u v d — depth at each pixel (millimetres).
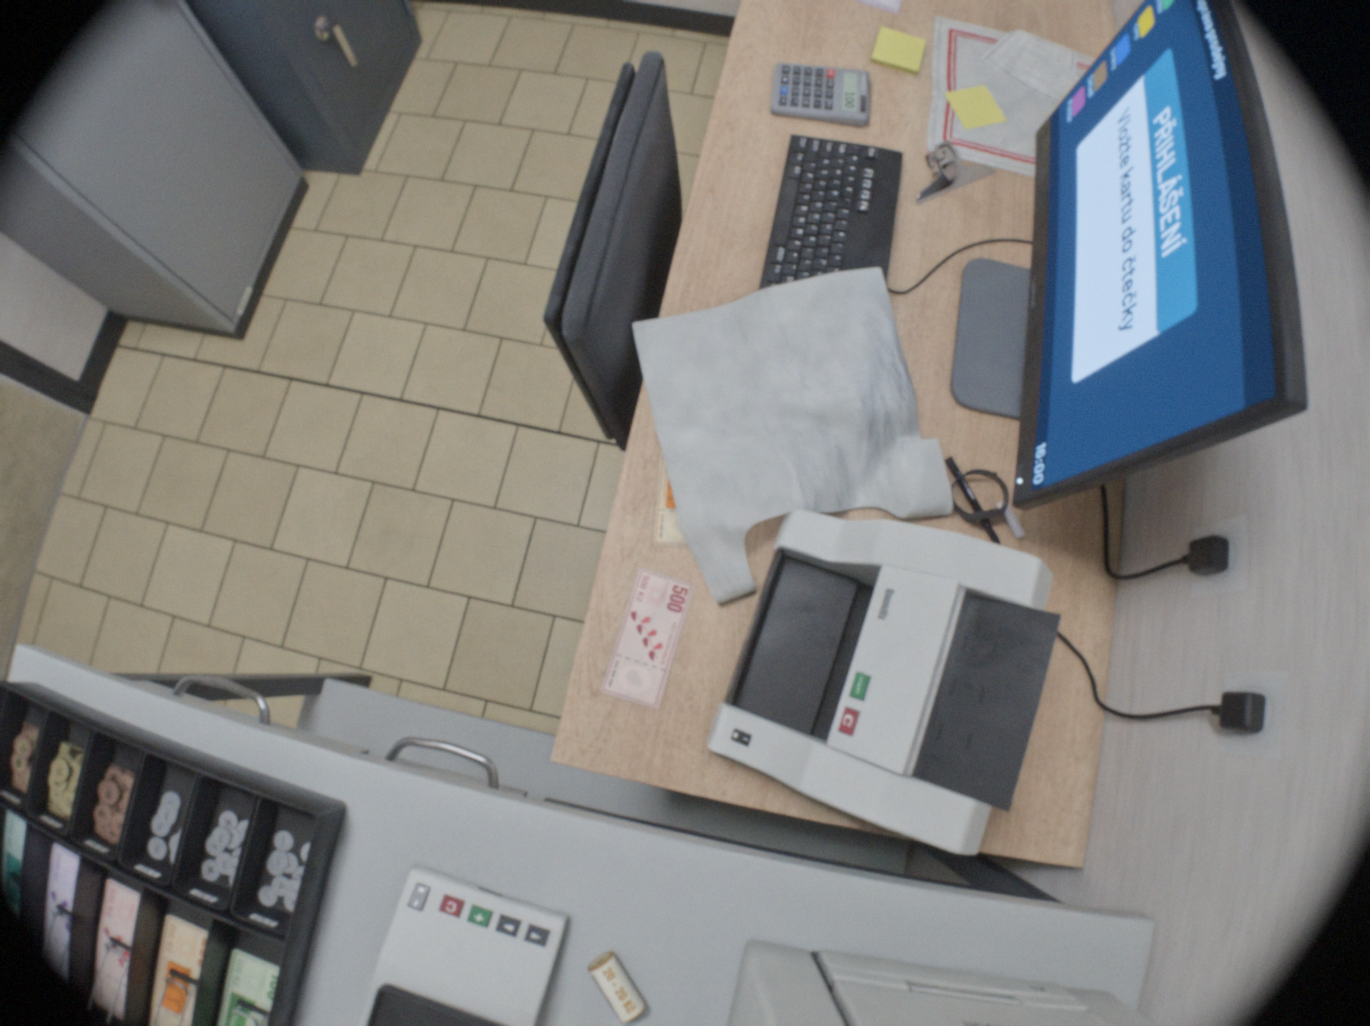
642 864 603
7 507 1443
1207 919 531
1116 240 619
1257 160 440
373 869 600
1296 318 405
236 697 1014
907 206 924
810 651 761
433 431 1641
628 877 600
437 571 1566
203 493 1608
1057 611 801
